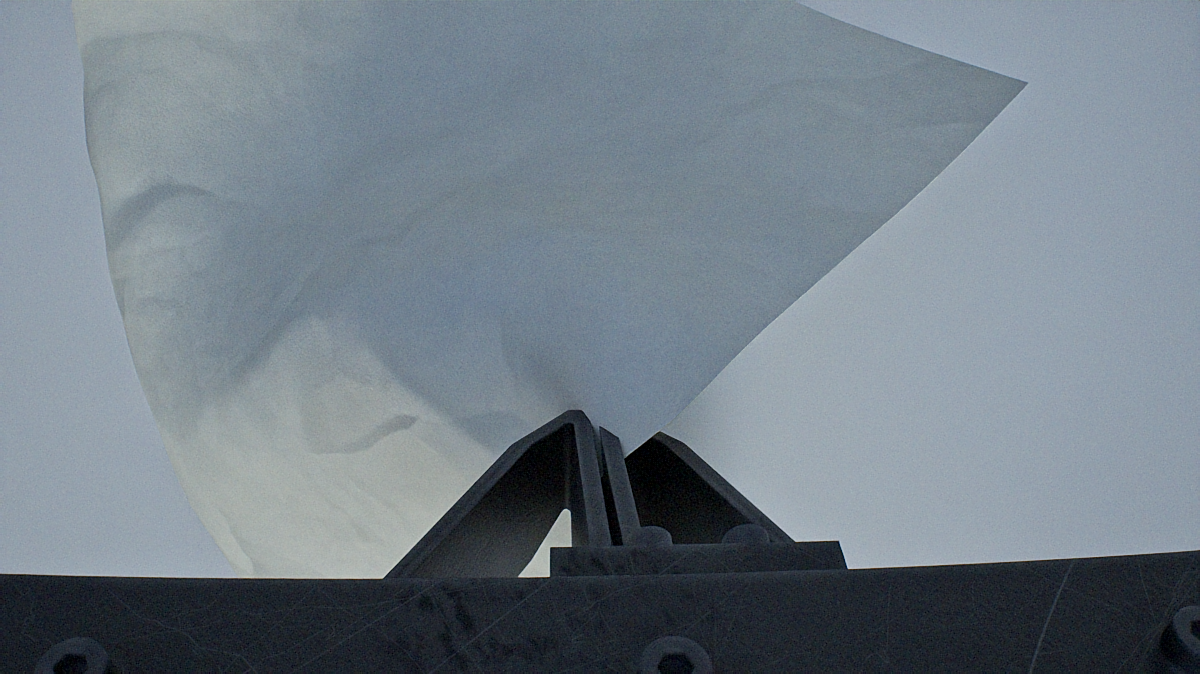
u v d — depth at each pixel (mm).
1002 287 245
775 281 137
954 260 243
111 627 58
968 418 259
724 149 170
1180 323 248
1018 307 247
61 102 230
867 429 261
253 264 199
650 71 201
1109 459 264
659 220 149
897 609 63
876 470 265
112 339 254
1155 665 59
